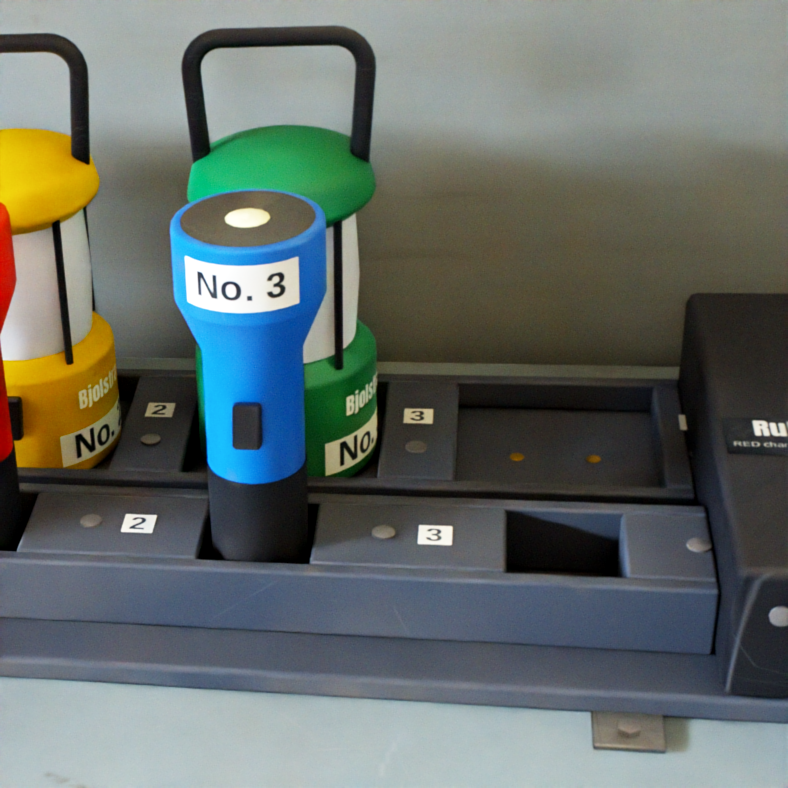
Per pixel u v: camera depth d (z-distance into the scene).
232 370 0.737
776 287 0.953
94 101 0.980
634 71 0.909
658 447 0.865
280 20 0.934
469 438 0.908
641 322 0.980
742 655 0.711
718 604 0.734
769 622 0.700
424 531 0.785
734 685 0.719
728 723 0.729
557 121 0.931
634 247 0.958
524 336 0.999
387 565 0.768
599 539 0.793
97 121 0.986
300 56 0.942
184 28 0.947
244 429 0.740
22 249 0.850
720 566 0.736
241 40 0.802
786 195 0.926
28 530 0.818
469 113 0.939
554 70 0.917
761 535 0.708
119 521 0.817
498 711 0.749
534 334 0.997
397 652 0.770
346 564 0.772
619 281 0.970
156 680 0.782
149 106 0.975
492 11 0.908
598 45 0.906
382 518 0.798
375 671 0.761
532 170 0.948
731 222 0.940
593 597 0.744
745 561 0.696
